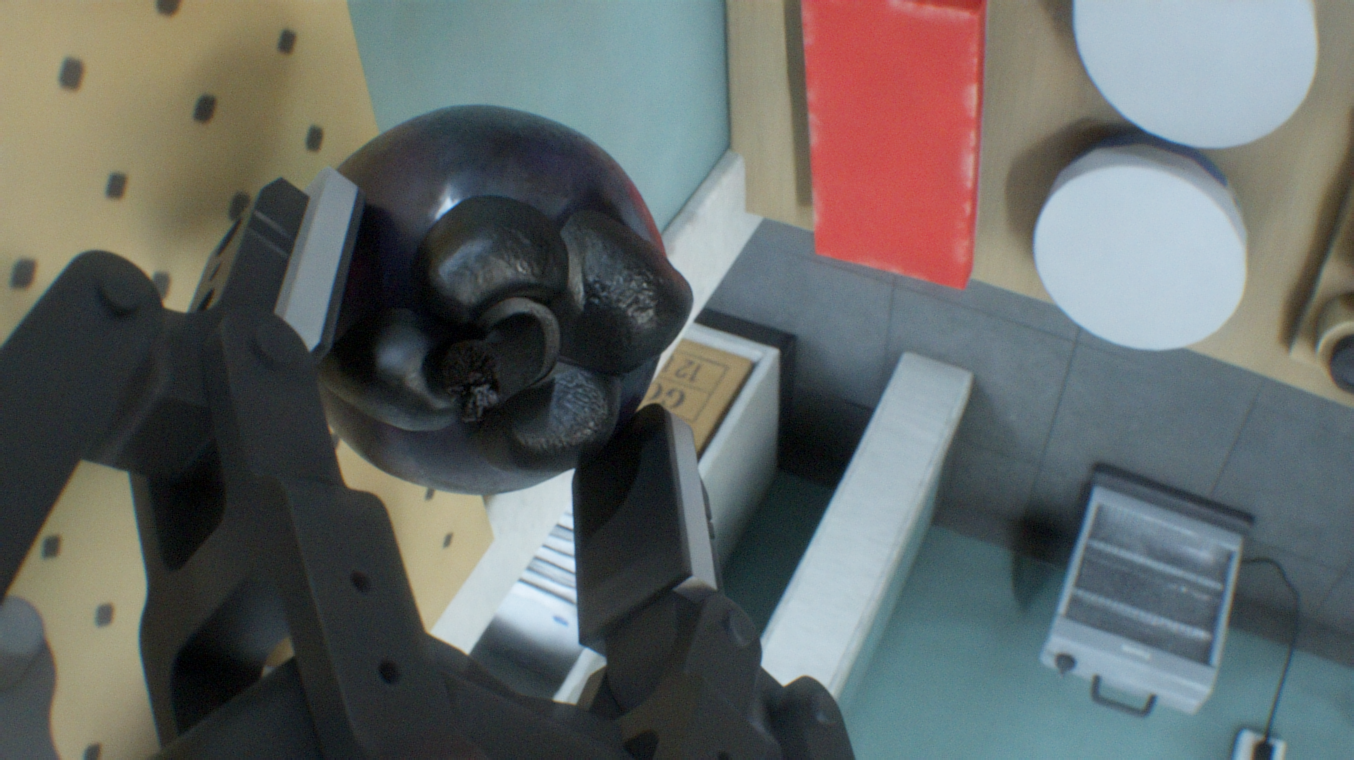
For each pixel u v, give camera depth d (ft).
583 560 0.567
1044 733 5.456
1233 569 5.251
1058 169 1.381
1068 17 1.221
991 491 6.314
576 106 1.202
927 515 6.109
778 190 1.648
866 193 1.429
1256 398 4.889
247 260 0.414
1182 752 5.273
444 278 0.464
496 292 0.473
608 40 1.217
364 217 0.499
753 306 6.201
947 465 6.146
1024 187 1.429
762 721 0.501
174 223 0.653
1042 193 1.421
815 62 1.321
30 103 0.516
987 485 6.295
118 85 0.572
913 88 1.280
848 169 1.415
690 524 0.534
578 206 0.513
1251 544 5.542
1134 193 1.223
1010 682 5.682
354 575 0.322
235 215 0.704
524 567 1.370
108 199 0.595
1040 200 1.430
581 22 1.151
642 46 1.297
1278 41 0.993
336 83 0.754
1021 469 6.064
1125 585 5.412
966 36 1.193
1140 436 5.449
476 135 0.513
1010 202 1.458
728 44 1.501
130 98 0.584
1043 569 6.143
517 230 0.477
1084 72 1.263
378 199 0.499
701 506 0.553
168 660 0.347
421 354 0.469
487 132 0.516
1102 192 1.246
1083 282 1.352
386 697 0.298
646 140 1.390
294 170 0.744
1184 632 5.032
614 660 0.515
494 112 0.536
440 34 0.938
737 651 0.489
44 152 0.538
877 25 1.241
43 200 0.548
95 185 0.582
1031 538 6.278
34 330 0.289
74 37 0.529
